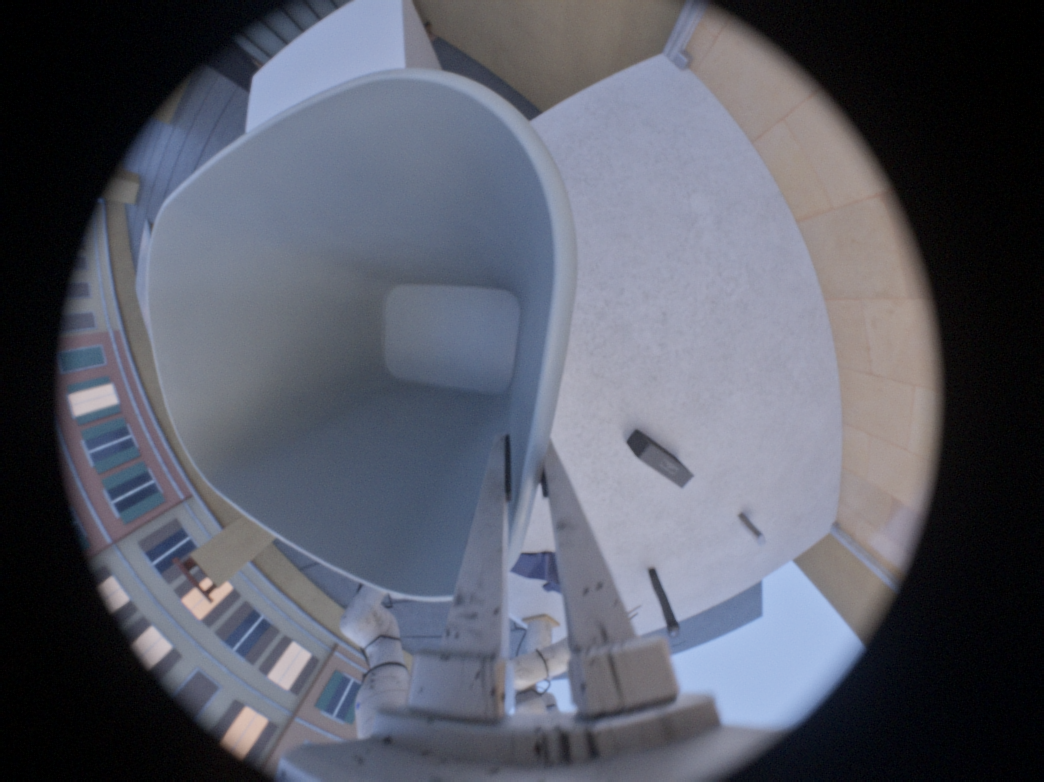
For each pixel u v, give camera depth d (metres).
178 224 0.083
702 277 0.338
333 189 0.105
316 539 0.132
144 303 1.394
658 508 0.488
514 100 0.815
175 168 1.090
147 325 1.484
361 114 0.055
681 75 0.206
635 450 0.402
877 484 0.236
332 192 0.108
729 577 0.532
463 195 0.116
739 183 0.263
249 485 0.155
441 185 0.109
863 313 0.198
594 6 0.222
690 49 0.159
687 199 0.300
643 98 0.246
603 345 0.409
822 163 0.135
